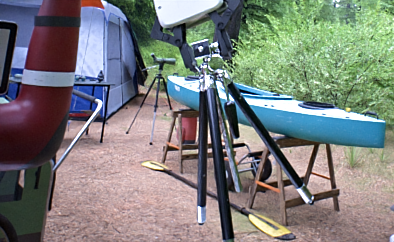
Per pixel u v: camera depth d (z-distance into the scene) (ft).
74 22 3.151
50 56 3.032
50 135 2.967
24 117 2.888
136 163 14.792
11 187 8.242
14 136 2.793
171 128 15.052
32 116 2.917
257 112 11.922
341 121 10.393
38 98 2.977
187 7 2.045
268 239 9.650
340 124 10.399
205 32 45.416
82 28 22.798
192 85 14.938
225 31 2.037
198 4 2.043
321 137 10.725
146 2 51.689
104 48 23.217
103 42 22.534
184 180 13.107
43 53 3.025
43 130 2.931
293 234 9.976
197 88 14.446
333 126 10.482
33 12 22.646
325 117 10.600
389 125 24.094
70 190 11.548
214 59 1.951
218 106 1.990
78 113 17.427
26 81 3.016
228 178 12.696
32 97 2.975
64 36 3.092
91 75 22.254
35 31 3.089
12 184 8.252
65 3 3.113
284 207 10.587
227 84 2.014
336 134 10.457
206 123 2.066
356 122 10.239
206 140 2.080
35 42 3.055
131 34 33.088
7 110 2.862
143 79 32.011
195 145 16.014
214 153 1.800
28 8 22.660
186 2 2.050
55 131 3.005
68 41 3.114
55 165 6.939
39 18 3.085
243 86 14.907
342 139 10.411
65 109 3.098
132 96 31.841
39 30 3.072
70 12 3.129
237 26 34.942
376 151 16.826
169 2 2.061
